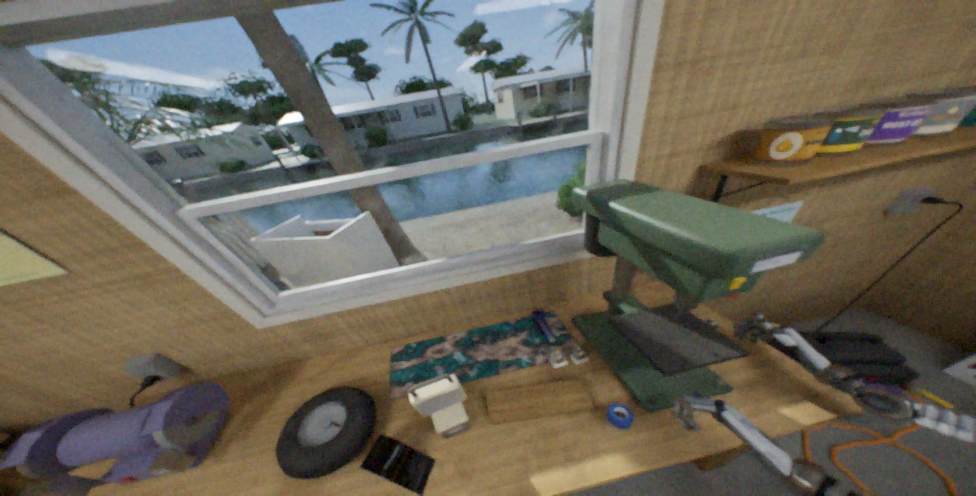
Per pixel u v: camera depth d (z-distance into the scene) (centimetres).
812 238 36.9
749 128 73.8
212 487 66.7
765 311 144.5
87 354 80.7
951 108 64.8
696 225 43.6
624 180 68.5
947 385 122.4
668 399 66.0
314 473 61.5
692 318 67.2
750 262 37.1
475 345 93.4
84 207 56.7
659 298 99.6
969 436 45.3
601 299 103.8
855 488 98.7
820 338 118.7
